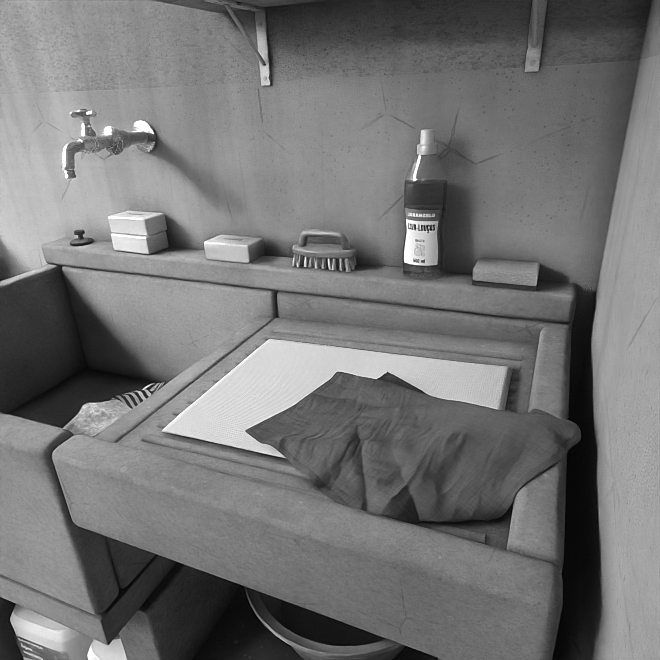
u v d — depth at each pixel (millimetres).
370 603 471
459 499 514
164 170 1100
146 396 1160
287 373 807
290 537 479
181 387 809
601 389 608
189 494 518
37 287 1195
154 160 1100
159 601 790
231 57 944
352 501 541
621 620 341
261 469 613
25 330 1182
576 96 763
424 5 793
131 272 1154
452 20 787
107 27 1019
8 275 1443
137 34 1000
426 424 640
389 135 889
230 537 515
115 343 1268
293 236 1041
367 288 938
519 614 406
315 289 982
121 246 1139
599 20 719
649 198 462
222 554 531
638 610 301
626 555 352
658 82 513
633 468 366
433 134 823
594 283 855
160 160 1094
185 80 998
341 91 892
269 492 509
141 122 1065
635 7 700
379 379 760
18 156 1249
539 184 828
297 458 610
